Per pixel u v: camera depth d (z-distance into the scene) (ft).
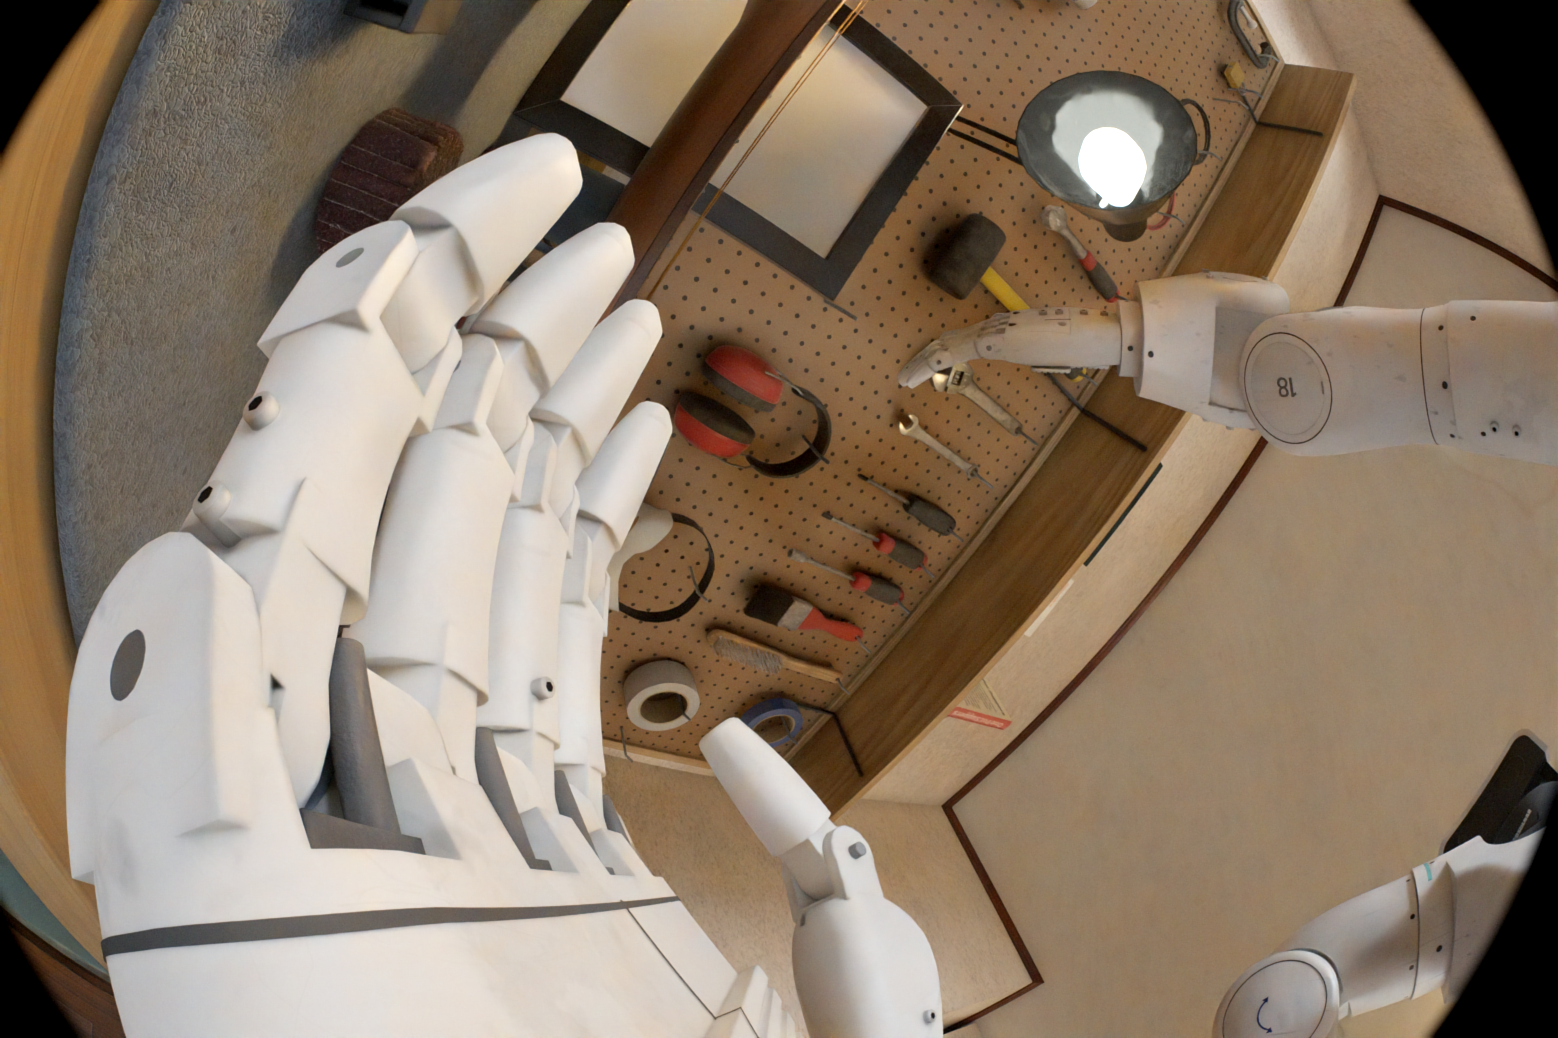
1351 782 2.268
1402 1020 0.957
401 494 0.167
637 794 3.395
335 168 0.371
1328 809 2.342
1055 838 4.101
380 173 0.389
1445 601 1.989
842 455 2.613
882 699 3.283
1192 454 3.476
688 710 2.995
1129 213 1.092
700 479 2.504
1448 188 1.650
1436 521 2.162
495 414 0.207
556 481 0.270
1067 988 3.319
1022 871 4.201
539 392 0.236
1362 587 2.641
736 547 2.738
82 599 0.211
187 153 0.169
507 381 0.211
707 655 3.060
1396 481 2.523
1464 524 1.930
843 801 3.201
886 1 1.573
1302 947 0.657
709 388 2.297
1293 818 2.546
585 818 0.216
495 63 0.603
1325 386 0.687
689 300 2.088
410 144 0.394
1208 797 3.180
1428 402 0.489
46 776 0.169
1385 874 1.738
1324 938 0.621
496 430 0.211
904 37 1.668
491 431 0.210
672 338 2.151
